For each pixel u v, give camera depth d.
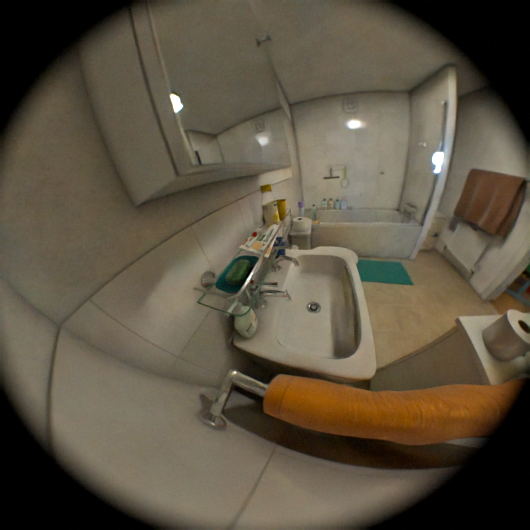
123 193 0.126
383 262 1.457
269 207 0.429
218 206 0.315
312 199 2.044
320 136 1.410
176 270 0.215
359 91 0.843
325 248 1.300
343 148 1.398
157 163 0.086
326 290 0.591
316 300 0.562
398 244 1.316
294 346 0.411
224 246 0.342
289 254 0.687
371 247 1.509
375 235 1.396
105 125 0.069
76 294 0.082
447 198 0.989
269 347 0.328
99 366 0.069
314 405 0.098
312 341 0.416
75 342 0.064
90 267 0.098
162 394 0.108
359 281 0.434
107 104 0.052
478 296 0.568
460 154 0.602
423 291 0.946
